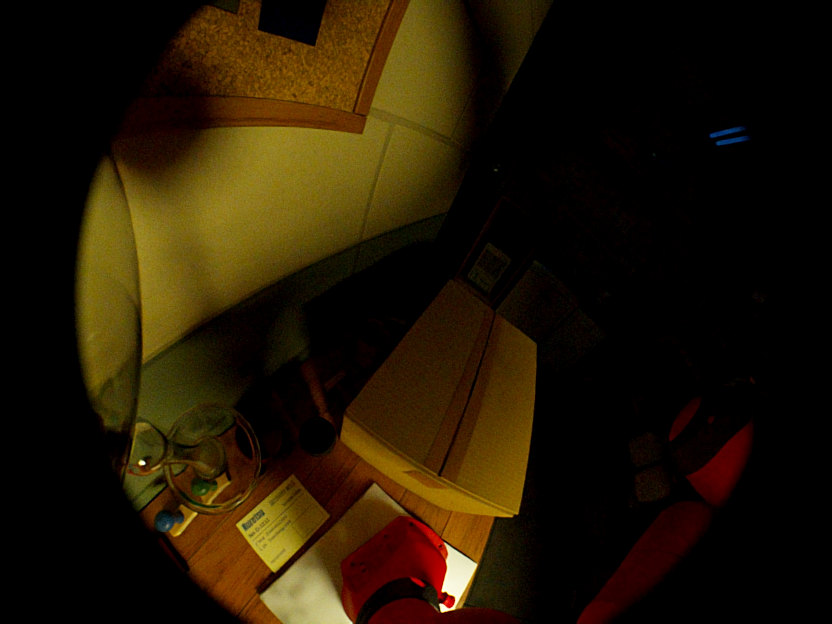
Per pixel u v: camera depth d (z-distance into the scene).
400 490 0.327
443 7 0.136
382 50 0.131
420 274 0.951
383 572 0.160
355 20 0.092
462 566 0.232
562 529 0.902
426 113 0.286
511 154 1.210
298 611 0.100
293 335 0.345
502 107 0.497
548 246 2.061
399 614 0.090
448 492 0.213
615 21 0.462
